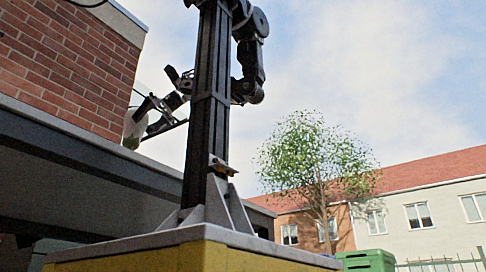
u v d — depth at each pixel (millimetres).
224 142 619
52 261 431
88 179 797
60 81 2121
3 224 1101
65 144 580
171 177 784
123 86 2578
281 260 383
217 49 696
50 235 1217
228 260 302
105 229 1305
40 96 1980
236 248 326
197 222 482
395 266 3236
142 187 720
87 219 1157
